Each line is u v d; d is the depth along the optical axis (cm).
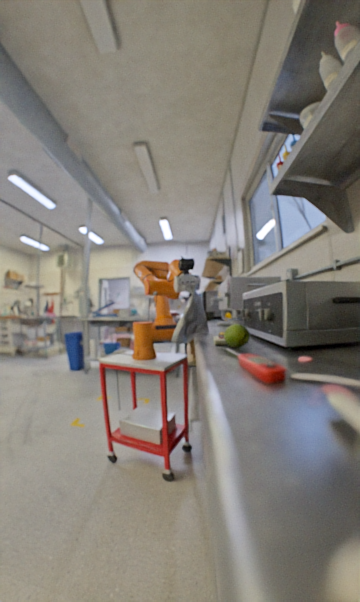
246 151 196.7
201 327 89.2
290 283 42.1
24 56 98.0
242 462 11.2
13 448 115.8
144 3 77.8
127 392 252.4
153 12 84.7
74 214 437.4
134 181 334.8
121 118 194.7
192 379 47.9
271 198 165.8
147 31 99.2
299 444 12.1
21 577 38.4
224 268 404.3
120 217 404.4
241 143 210.9
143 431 115.9
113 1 73.9
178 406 213.8
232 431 15.0
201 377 31.8
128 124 205.5
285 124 71.5
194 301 88.6
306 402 18.5
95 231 556.3
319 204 70.7
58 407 195.1
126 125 206.8
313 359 34.7
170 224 541.7
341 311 41.5
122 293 1241.7
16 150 209.2
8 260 597.3
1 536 51.5
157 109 186.2
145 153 251.5
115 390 257.6
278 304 45.4
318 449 11.2
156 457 128.3
